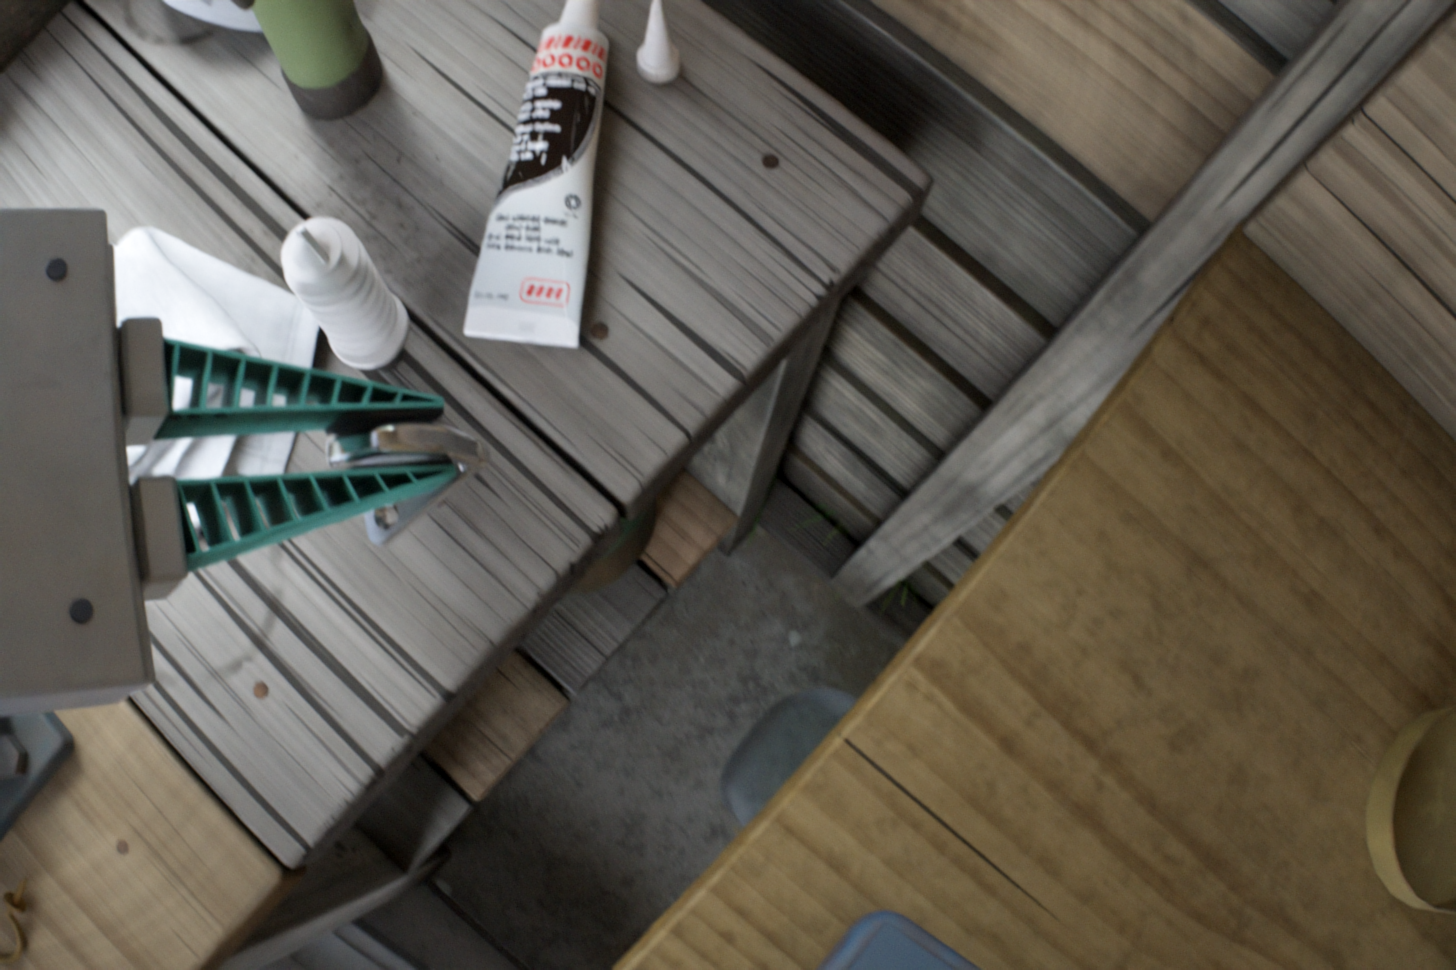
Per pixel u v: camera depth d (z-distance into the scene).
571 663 1.033
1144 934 0.291
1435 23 0.229
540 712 1.021
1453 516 0.323
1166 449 0.324
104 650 0.248
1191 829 0.298
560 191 0.449
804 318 0.460
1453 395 0.313
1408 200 0.273
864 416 0.930
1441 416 0.325
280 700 0.415
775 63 0.486
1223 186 0.349
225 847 0.400
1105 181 0.483
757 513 1.203
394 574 0.428
